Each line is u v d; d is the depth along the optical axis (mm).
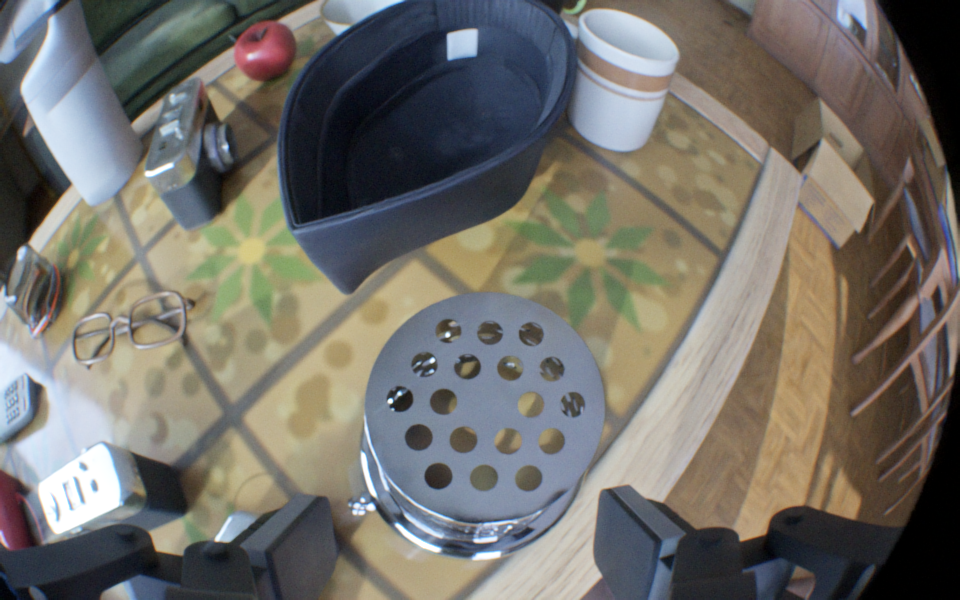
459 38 305
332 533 96
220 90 400
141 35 1049
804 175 1030
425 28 285
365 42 255
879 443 668
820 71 1371
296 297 282
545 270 285
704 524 732
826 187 914
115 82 889
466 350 137
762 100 1415
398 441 125
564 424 125
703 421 232
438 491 118
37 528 175
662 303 271
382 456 123
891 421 682
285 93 383
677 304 270
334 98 249
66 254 314
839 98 1348
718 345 254
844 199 866
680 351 255
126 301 286
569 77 213
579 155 330
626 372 252
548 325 140
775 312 956
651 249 290
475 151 326
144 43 976
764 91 1458
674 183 318
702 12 1830
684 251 289
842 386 819
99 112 274
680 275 280
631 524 71
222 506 219
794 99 1474
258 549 62
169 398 251
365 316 275
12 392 223
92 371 258
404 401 250
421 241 243
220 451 236
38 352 264
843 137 976
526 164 222
